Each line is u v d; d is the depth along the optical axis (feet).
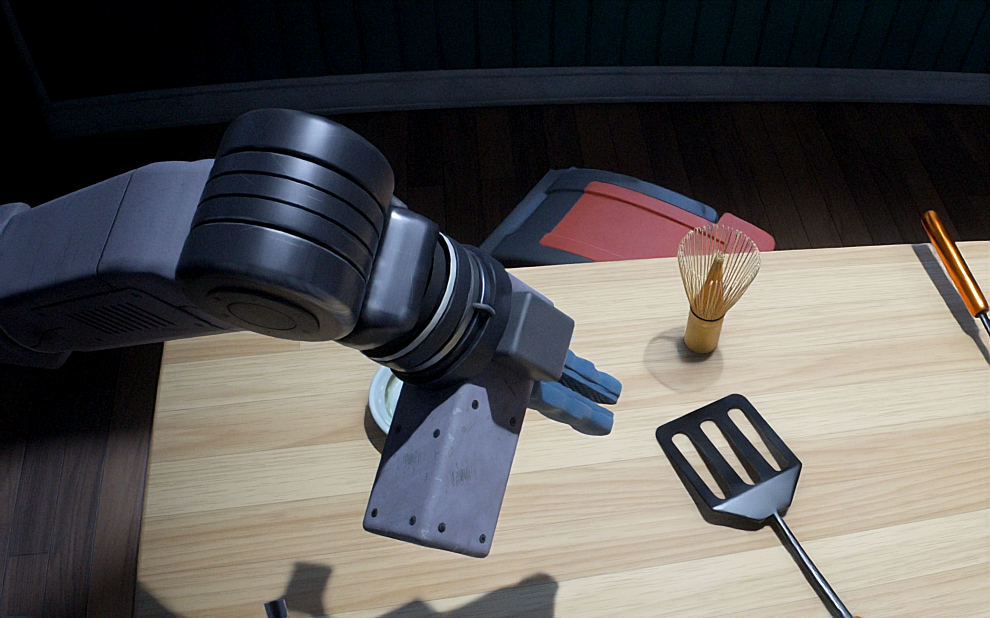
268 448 1.965
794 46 7.302
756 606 2.019
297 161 0.938
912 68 7.848
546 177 4.558
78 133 5.823
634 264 2.537
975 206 7.486
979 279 2.816
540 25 6.465
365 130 6.490
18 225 1.156
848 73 7.697
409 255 1.113
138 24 5.349
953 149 7.897
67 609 4.040
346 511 1.926
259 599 1.764
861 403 2.424
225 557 1.795
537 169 6.620
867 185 7.328
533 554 1.972
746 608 2.011
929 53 7.745
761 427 2.278
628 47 6.865
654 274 2.531
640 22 6.698
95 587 4.149
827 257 2.722
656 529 2.076
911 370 2.531
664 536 2.070
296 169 0.936
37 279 1.060
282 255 0.908
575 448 2.153
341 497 1.942
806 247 6.742
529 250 4.067
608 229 4.199
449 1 6.063
